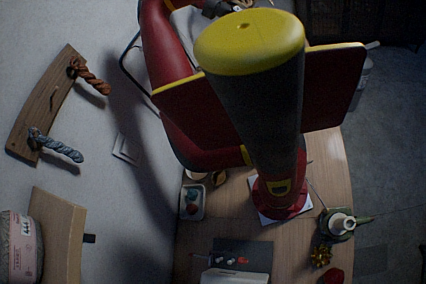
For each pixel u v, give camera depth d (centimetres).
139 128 57.2
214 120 22.9
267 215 58.5
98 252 34.8
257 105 12.1
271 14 10.0
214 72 10.4
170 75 34.2
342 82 16.1
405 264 67.8
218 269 53.9
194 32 103.6
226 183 71.9
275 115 13.3
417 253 65.5
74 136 34.1
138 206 52.9
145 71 60.4
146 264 50.4
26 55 19.8
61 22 26.3
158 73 34.1
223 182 71.8
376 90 140.8
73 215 13.6
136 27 54.0
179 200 76.4
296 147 21.9
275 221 57.4
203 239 64.6
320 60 14.1
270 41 8.6
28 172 22.0
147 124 61.2
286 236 54.7
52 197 16.7
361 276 83.6
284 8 196.6
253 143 18.5
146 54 33.6
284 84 10.6
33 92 22.2
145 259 50.6
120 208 45.7
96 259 33.5
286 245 53.3
